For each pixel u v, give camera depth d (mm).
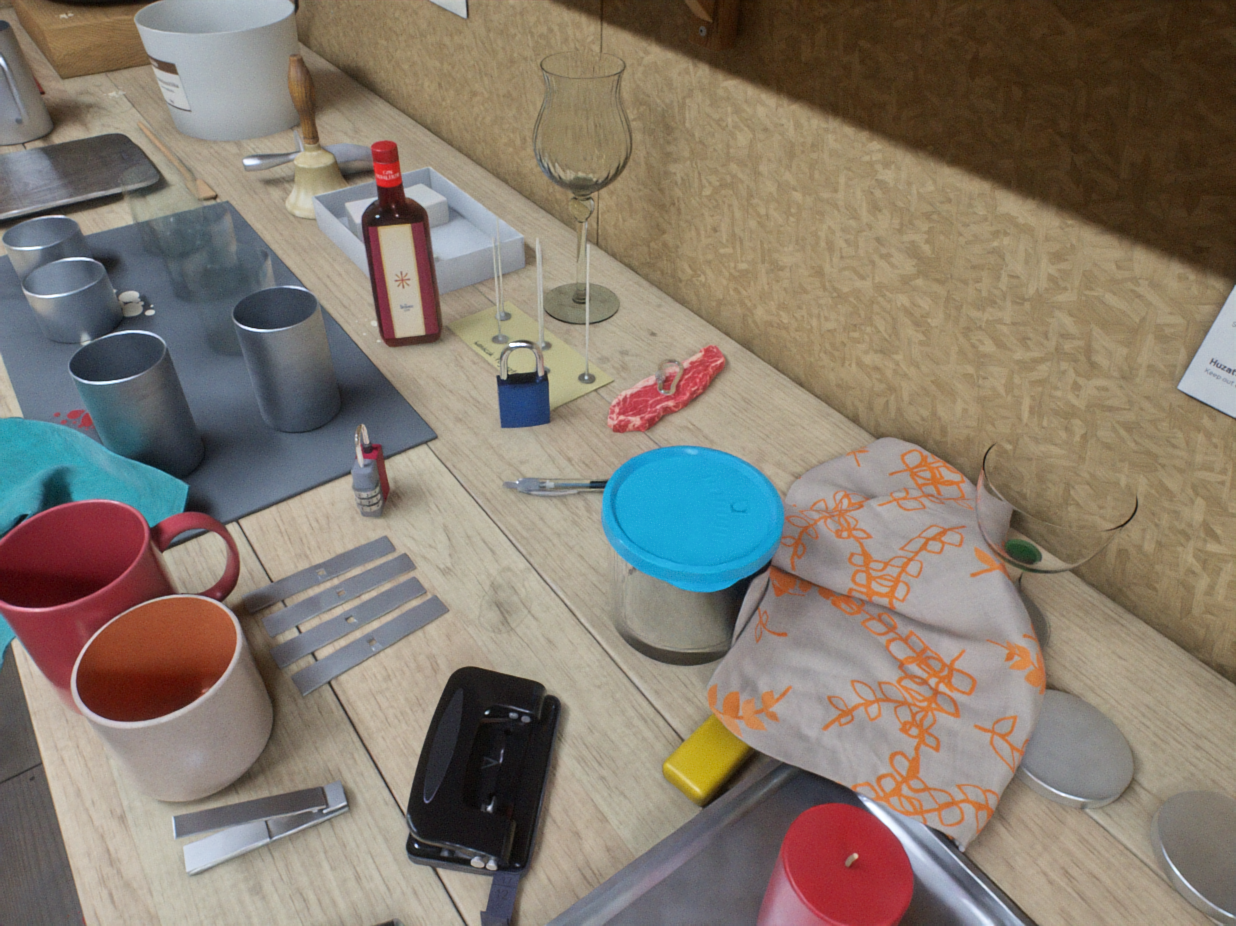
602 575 586
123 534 511
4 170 1004
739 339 797
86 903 425
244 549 599
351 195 952
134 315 806
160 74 1085
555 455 676
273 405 668
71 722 498
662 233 831
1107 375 524
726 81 689
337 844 449
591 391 736
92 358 613
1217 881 432
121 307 816
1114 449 539
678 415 715
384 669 528
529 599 570
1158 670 536
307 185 955
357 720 502
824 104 619
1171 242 468
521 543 607
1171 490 519
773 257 720
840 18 582
